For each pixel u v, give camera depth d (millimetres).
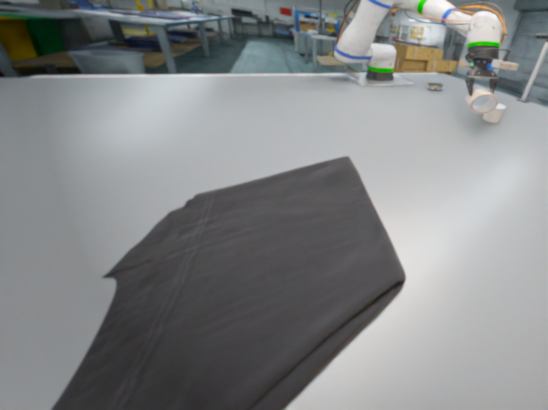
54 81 511
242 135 410
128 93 509
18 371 129
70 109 407
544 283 226
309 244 223
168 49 1824
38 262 180
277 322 162
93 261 186
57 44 1947
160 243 207
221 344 148
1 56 1364
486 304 200
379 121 572
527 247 265
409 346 165
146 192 260
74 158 294
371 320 176
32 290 163
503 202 338
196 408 123
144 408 120
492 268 233
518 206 334
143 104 468
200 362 139
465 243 258
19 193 235
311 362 145
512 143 563
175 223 224
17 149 294
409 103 766
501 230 285
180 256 197
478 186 367
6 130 326
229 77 744
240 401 126
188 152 340
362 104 681
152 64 1852
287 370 139
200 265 192
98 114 405
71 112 398
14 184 244
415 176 368
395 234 255
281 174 310
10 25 1588
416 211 294
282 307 170
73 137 334
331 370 148
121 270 183
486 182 382
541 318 195
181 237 213
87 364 135
